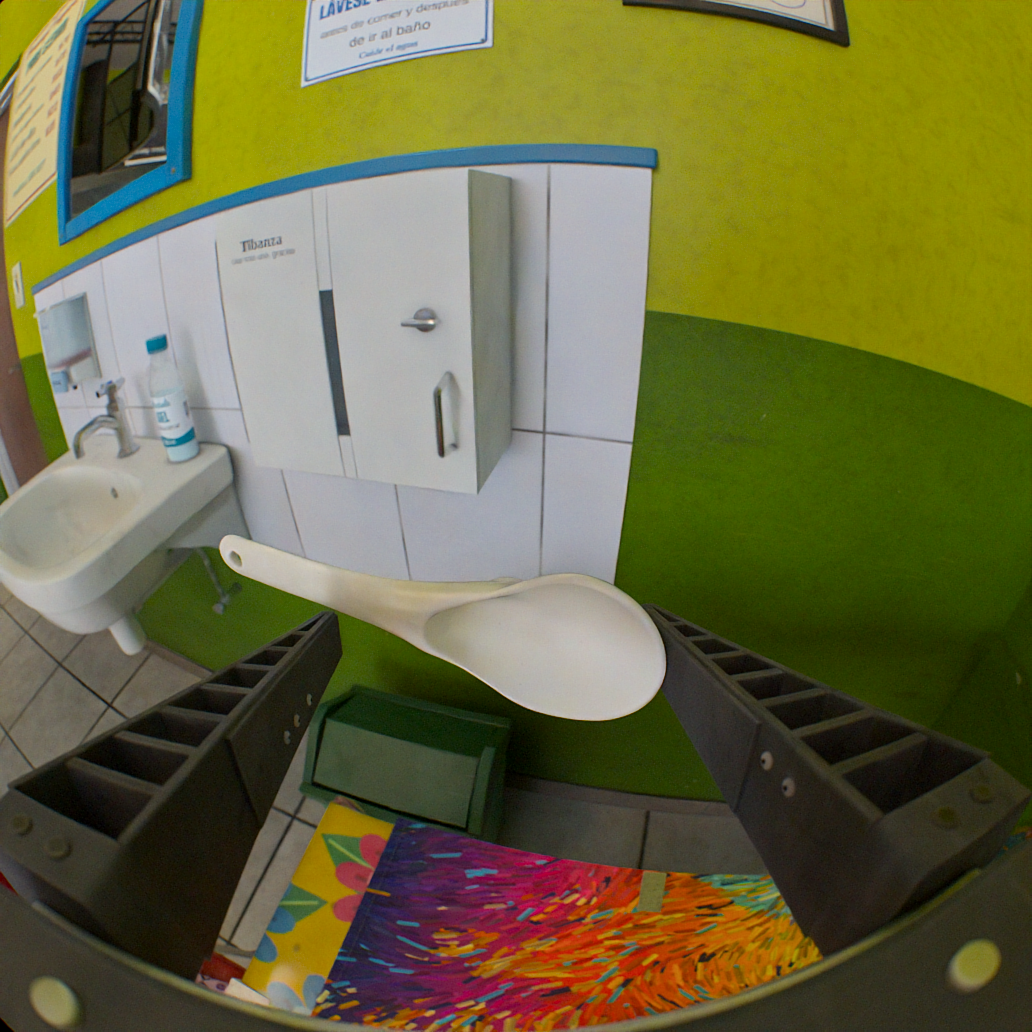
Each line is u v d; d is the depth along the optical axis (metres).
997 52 0.138
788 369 0.471
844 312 0.420
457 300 0.392
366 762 0.710
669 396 0.525
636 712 0.823
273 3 0.319
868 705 0.070
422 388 0.444
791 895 0.053
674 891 0.287
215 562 0.911
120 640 0.700
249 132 0.439
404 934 0.259
